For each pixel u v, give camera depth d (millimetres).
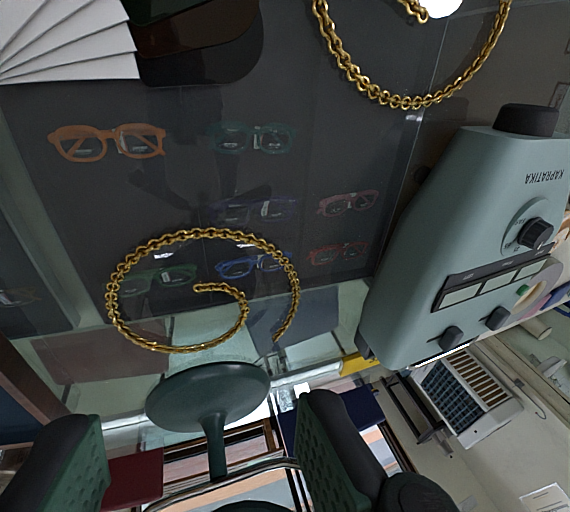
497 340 1916
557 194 148
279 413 876
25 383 152
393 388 2799
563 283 452
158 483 654
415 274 167
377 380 2876
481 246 144
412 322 176
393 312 188
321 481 57
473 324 213
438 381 1989
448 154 150
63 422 54
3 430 180
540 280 342
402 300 179
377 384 2839
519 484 1647
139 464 678
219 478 193
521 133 131
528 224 142
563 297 512
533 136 128
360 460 51
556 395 1494
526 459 1606
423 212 161
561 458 1380
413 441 2325
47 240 321
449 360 1926
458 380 1791
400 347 190
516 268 173
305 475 67
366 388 907
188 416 228
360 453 54
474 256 147
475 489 1959
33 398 157
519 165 124
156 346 183
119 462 669
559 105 217
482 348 1934
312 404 68
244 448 2831
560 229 282
